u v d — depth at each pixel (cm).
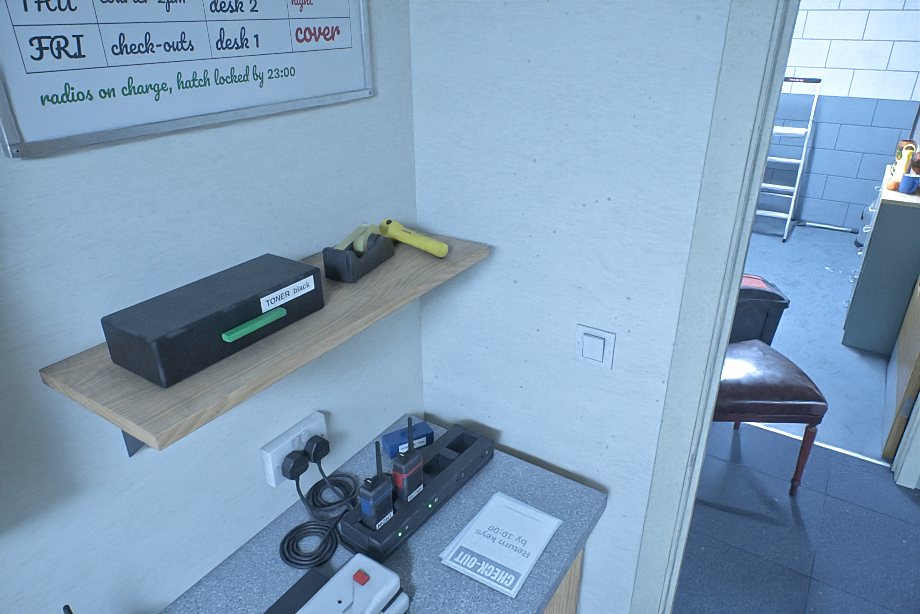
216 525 114.7
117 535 97.6
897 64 506.1
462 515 128.1
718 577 222.2
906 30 495.3
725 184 103.4
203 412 73.5
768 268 481.4
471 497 132.8
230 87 94.2
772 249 518.6
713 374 123.6
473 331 148.1
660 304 119.2
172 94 86.8
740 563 227.7
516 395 148.0
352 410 141.4
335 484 134.6
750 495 259.2
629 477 138.6
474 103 125.4
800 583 219.8
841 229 556.7
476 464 137.4
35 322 80.0
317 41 106.1
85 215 82.1
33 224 77.1
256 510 122.7
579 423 140.7
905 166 349.0
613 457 139.0
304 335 89.6
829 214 572.6
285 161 108.1
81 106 77.3
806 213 582.7
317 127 112.5
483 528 124.6
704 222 107.5
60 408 85.3
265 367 81.7
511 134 123.4
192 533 110.3
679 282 115.5
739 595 215.4
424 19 124.6
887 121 523.5
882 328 358.4
